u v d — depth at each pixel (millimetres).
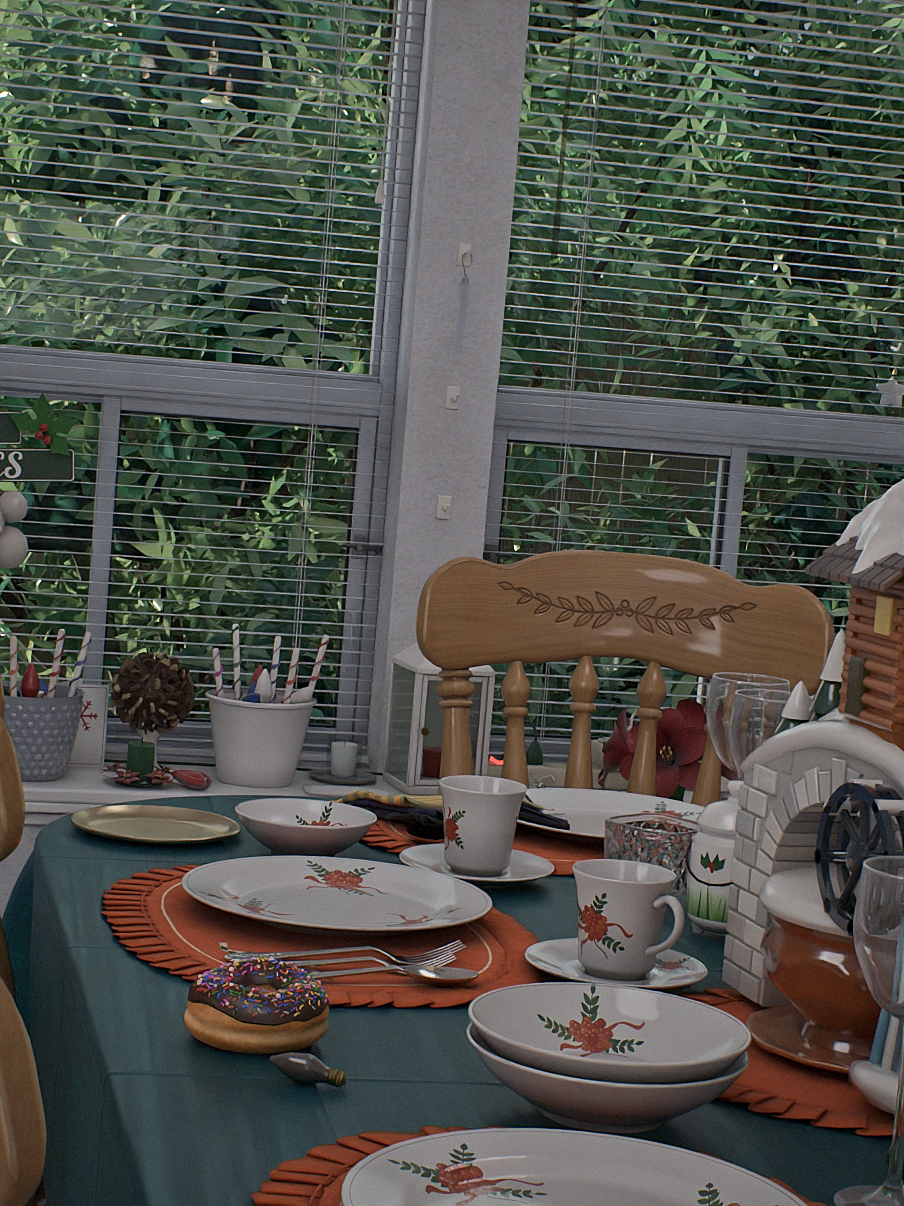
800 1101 1647
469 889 2131
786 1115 1615
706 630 3170
